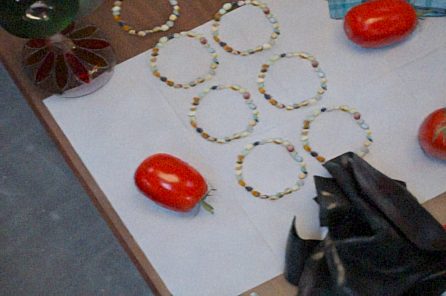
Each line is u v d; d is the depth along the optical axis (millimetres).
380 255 986
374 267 1000
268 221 1066
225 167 1088
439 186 1066
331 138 1090
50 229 1862
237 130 1100
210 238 1064
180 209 1042
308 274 1009
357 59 1117
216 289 1046
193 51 1133
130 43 1141
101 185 1090
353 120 1095
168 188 1031
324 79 1106
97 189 1089
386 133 1088
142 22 1149
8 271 1842
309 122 1092
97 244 1848
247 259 1054
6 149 1918
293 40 1129
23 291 1828
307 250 1024
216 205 1075
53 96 1126
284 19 1138
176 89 1120
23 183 1894
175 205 1038
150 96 1119
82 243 1850
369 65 1114
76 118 1116
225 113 1107
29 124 1931
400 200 1026
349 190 1008
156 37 1142
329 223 1019
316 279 1000
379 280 986
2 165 1908
